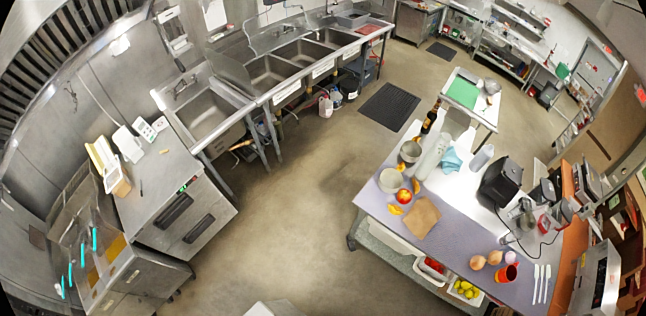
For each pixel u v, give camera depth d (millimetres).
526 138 2562
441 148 882
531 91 3245
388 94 2939
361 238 1586
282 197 2034
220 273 1580
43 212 575
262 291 1522
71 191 780
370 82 3099
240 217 1901
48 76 394
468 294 1043
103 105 951
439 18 4182
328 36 2474
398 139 2461
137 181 1066
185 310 1326
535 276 702
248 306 1434
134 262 832
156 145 1240
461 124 1830
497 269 785
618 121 786
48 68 357
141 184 1049
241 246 1741
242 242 1763
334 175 2180
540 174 2155
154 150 1214
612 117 872
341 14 2373
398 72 3306
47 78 386
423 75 3305
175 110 1512
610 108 864
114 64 890
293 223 1887
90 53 596
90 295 569
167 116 1366
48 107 507
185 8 1110
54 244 542
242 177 2152
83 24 439
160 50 1158
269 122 1737
